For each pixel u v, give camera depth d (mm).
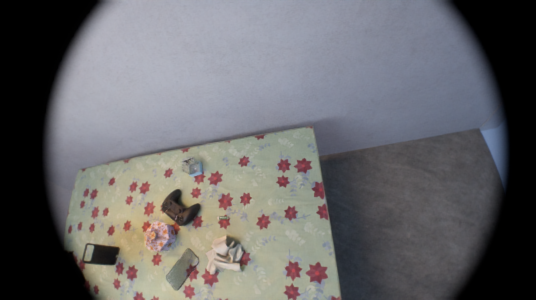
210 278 679
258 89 916
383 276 1170
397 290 1116
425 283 1090
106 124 1020
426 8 602
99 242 840
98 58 668
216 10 591
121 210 888
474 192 1229
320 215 693
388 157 1485
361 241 1289
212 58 749
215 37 674
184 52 711
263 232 711
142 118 1015
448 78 916
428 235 1203
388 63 829
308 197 729
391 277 1156
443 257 1124
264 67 810
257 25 651
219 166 870
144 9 551
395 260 1192
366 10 620
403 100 1061
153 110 971
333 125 1233
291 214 717
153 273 727
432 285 1073
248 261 679
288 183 768
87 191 995
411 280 1119
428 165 1390
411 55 791
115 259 783
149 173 942
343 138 1388
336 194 1457
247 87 900
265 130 1220
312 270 625
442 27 665
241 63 783
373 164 1489
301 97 987
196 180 865
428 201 1290
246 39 693
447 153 1390
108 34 596
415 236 1221
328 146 1476
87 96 823
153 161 968
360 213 1365
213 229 755
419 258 1161
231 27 648
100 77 747
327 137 1358
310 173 766
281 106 1035
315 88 940
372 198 1389
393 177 1415
